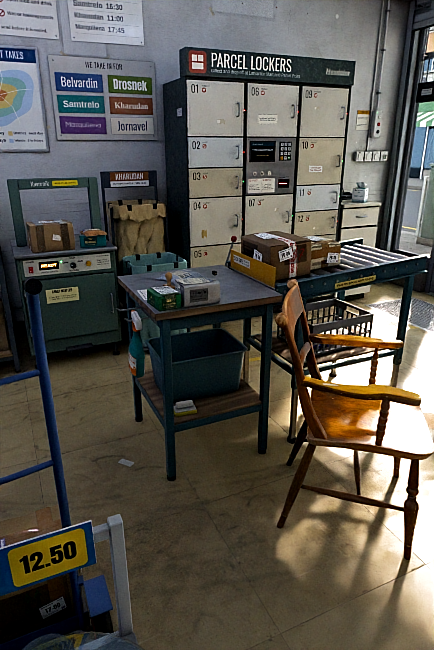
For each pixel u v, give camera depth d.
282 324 1.478
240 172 3.487
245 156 3.485
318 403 1.863
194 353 2.375
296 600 1.509
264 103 3.392
